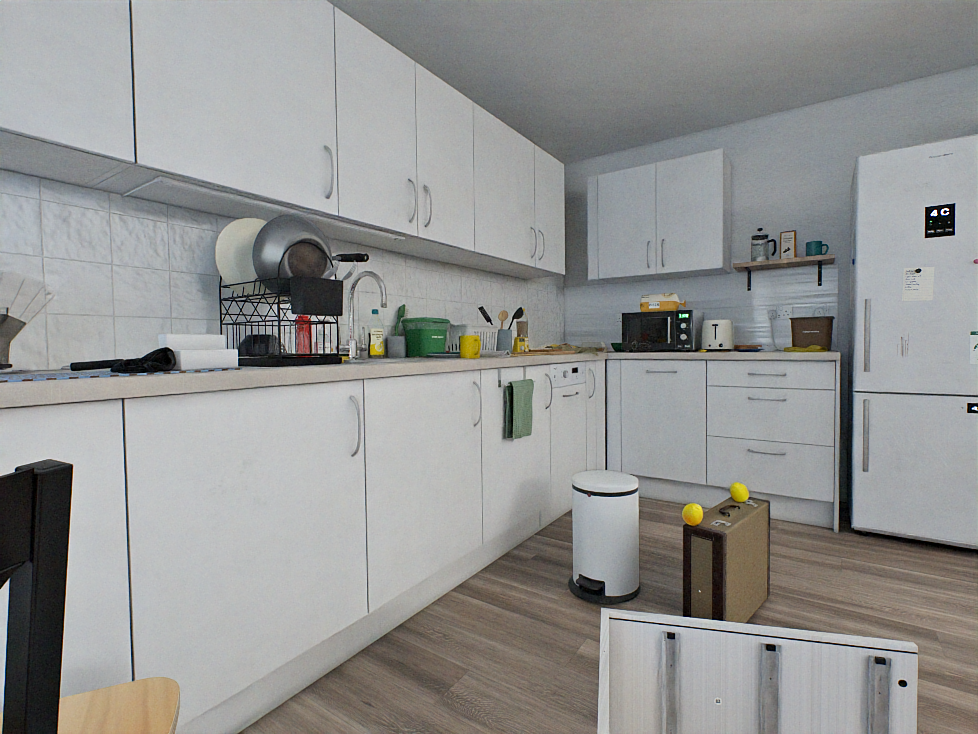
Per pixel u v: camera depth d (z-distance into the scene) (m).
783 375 2.522
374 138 1.814
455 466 1.812
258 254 1.398
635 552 1.853
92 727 0.657
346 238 2.029
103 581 0.923
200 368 1.141
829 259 2.747
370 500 1.470
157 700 0.706
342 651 1.474
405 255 2.393
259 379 1.155
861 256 2.290
